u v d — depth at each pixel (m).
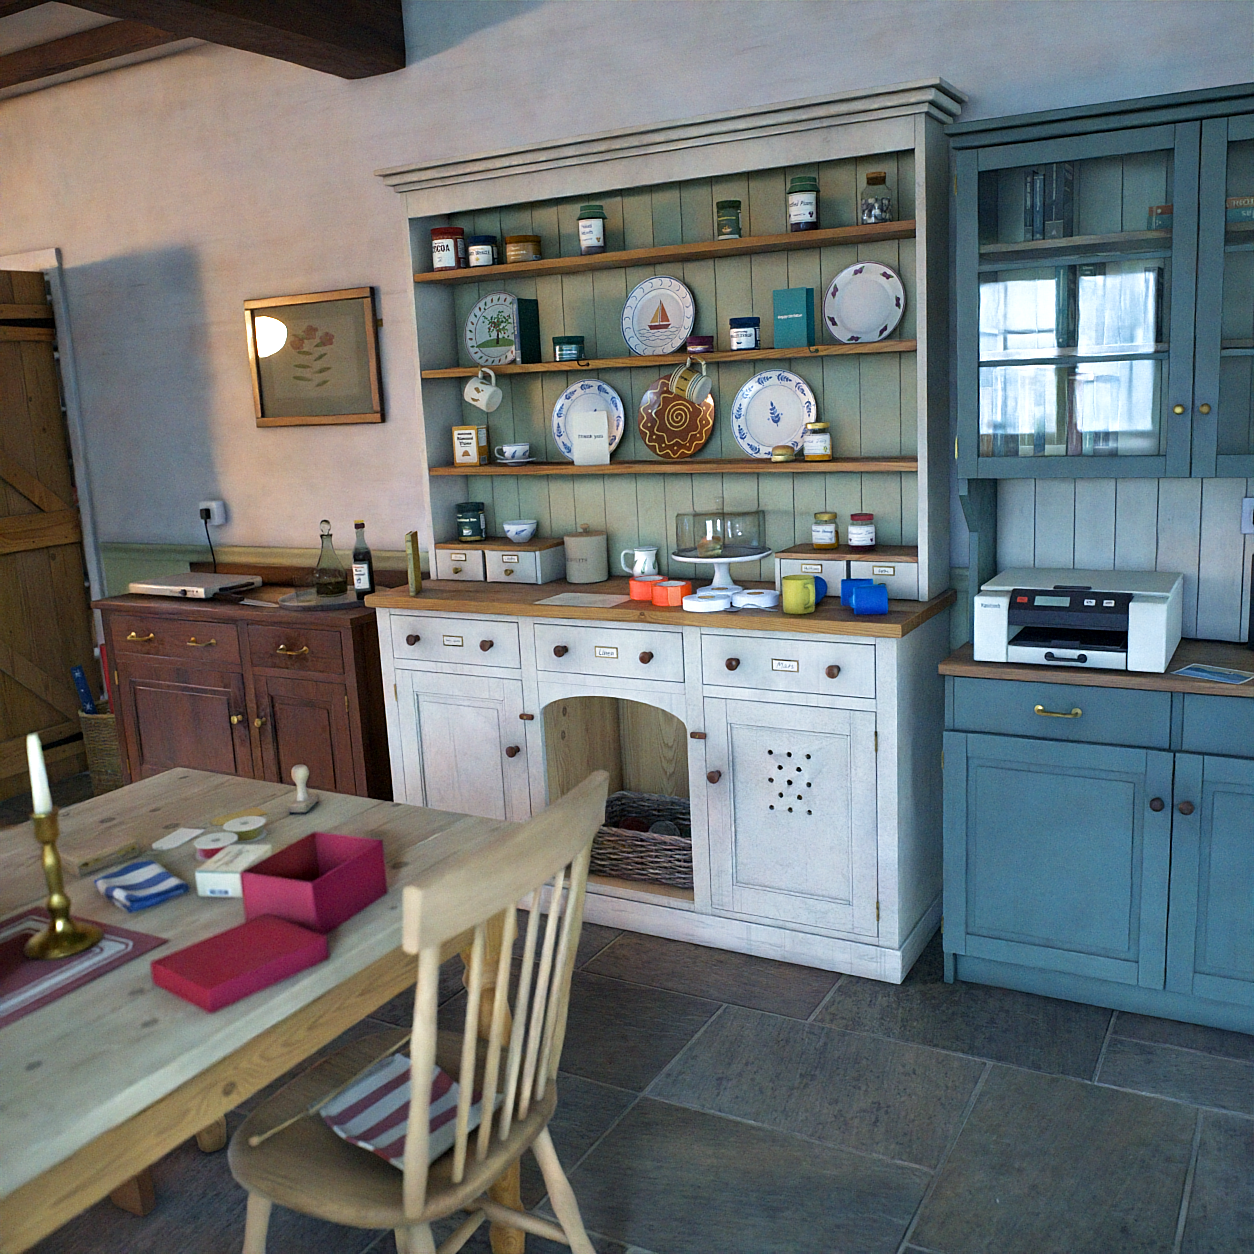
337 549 4.231
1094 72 2.817
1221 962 2.605
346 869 1.663
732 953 3.158
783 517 3.362
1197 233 2.468
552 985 1.708
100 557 4.887
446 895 1.385
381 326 3.969
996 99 2.932
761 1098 2.512
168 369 4.492
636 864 3.367
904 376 3.124
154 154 4.320
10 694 4.674
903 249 3.063
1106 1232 2.065
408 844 1.943
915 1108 2.450
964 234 2.689
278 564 4.389
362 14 3.554
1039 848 2.754
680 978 3.040
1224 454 2.528
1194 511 2.852
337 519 4.226
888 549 3.150
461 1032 2.832
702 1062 2.657
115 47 3.830
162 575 4.707
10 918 1.720
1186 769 2.563
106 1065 1.326
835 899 3.005
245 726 3.977
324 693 3.772
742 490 3.406
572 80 3.470
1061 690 2.674
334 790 3.844
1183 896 2.615
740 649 2.996
